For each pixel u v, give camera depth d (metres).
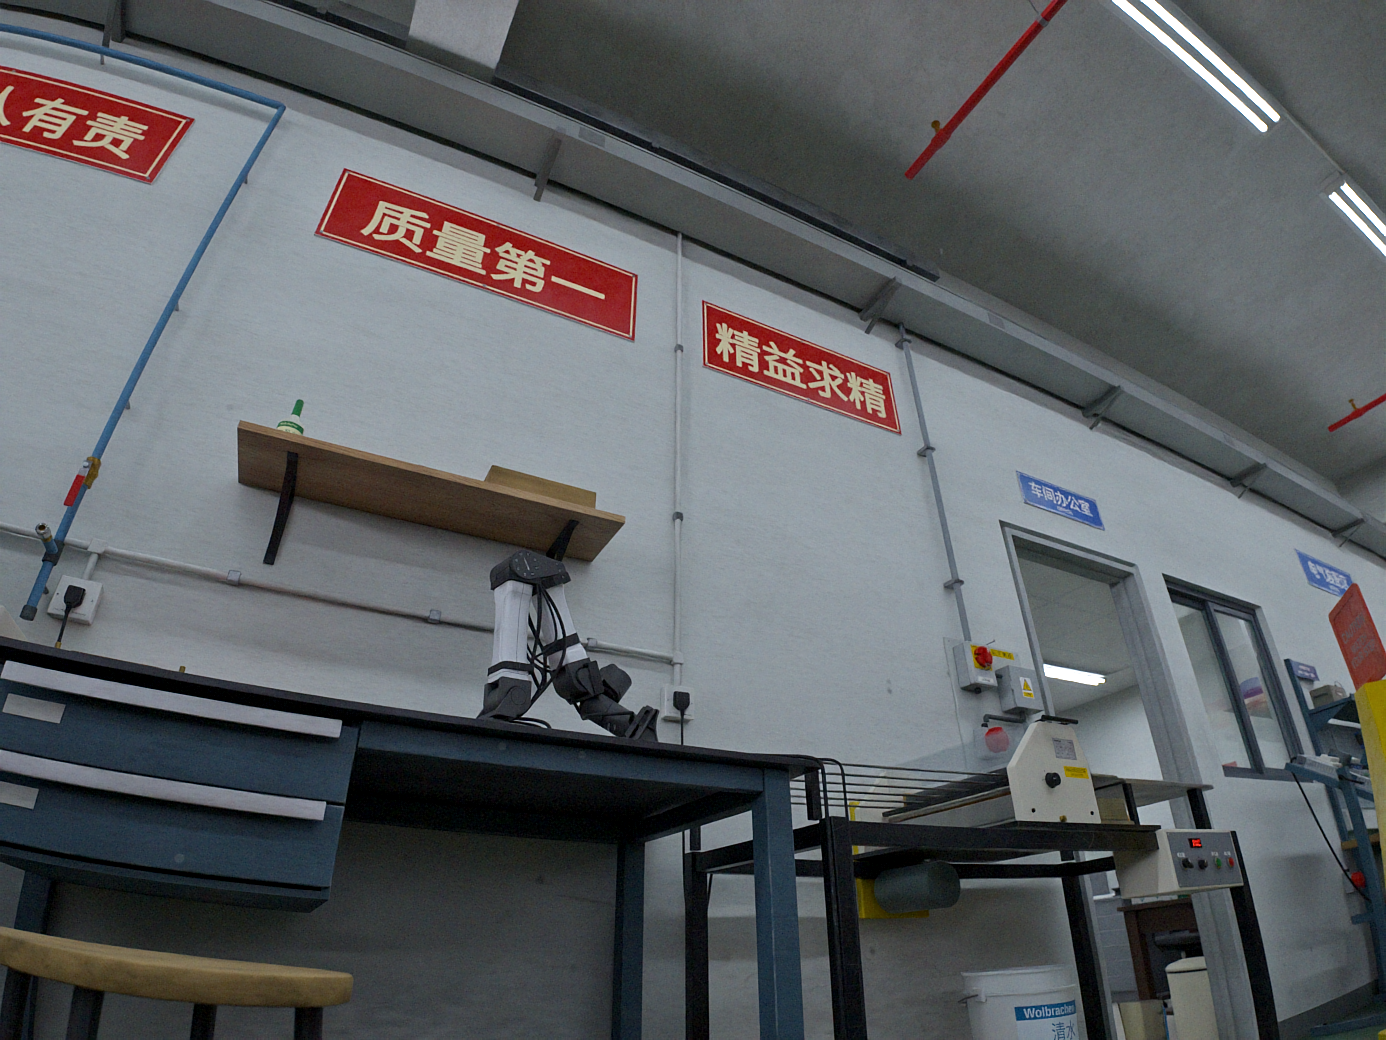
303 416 1.887
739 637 2.195
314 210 2.213
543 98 2.677
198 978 0.429
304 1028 0.518
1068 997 1.554
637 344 2.587
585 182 2.767
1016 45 2.514
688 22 2.858
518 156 2.667
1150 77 2.989
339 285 2.128
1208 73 2.881
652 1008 1.598
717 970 1.705
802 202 3.153
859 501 2.736
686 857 1.736
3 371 1.564
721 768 1.218
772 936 1.116
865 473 2.830
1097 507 3.523
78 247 1.790
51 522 1.483
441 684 1.735
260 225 2.095
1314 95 2.975
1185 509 4.013
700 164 2.926
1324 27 2.693
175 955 0.594
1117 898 5.572
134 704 0.846
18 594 1.390
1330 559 4.865
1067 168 3.401
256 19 2.183
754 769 1.246
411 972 1.423
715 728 2.015
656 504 2.288
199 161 2.096
